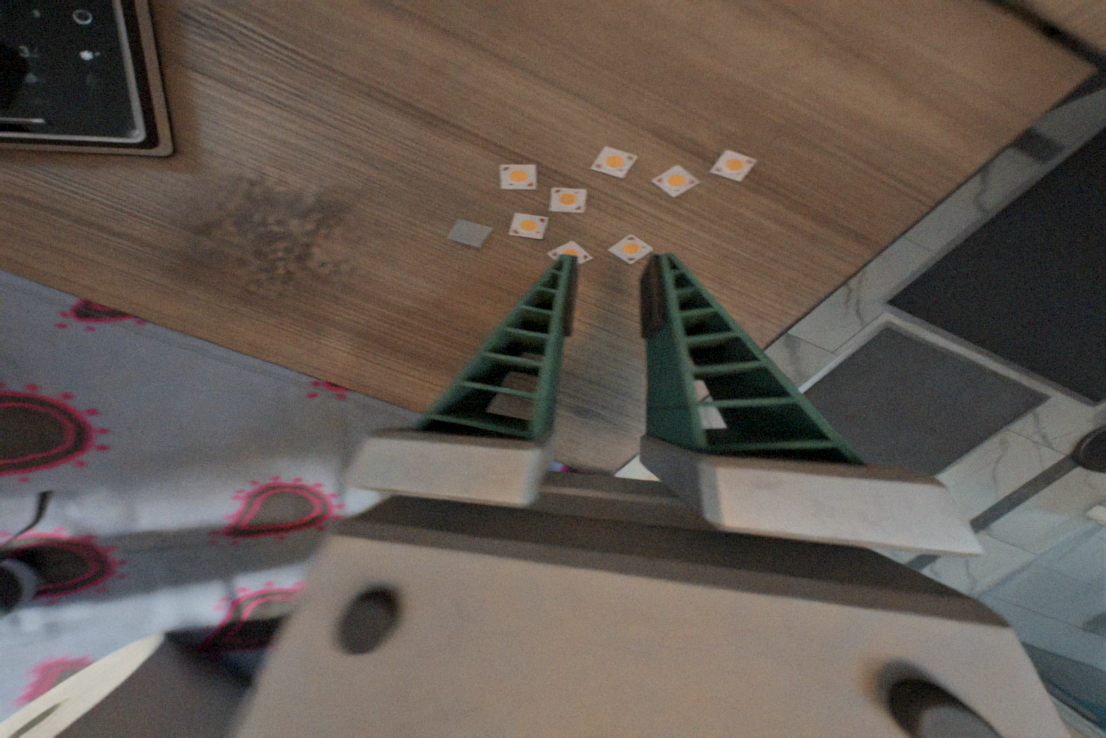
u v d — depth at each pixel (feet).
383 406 0.379
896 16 0.307
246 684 0.472
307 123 0.313
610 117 0.320
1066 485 3.301
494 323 0.364
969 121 0.330
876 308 2.810
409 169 0.325
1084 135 2.530
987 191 2.613
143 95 0.286
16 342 0.350
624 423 0.397
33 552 0.410
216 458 0.388
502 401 0.385
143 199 0.324
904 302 2.793
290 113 0.311
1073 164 2.572
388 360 0.370
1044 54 0.319
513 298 0.358
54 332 0.349
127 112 0.283
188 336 0.354
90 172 0.317
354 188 0.328
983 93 0.325
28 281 0.336
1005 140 0.336
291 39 0.297
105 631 0.442
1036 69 0.321
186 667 0.412
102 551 0.413
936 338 2.891
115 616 0.437
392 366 0.372
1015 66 0.320
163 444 0.381
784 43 0.310
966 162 0.339
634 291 0.360
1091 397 3.059
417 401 0.382
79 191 0.321
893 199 0.346
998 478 3.256
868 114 0.326
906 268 2.737
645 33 0.305
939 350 2.900
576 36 0.303
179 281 0.343
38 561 0.413
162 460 0.386
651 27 0.304
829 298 2.777
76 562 0.415
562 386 0.383
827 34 0.309
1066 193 2.620
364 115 0.313
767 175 0.337
